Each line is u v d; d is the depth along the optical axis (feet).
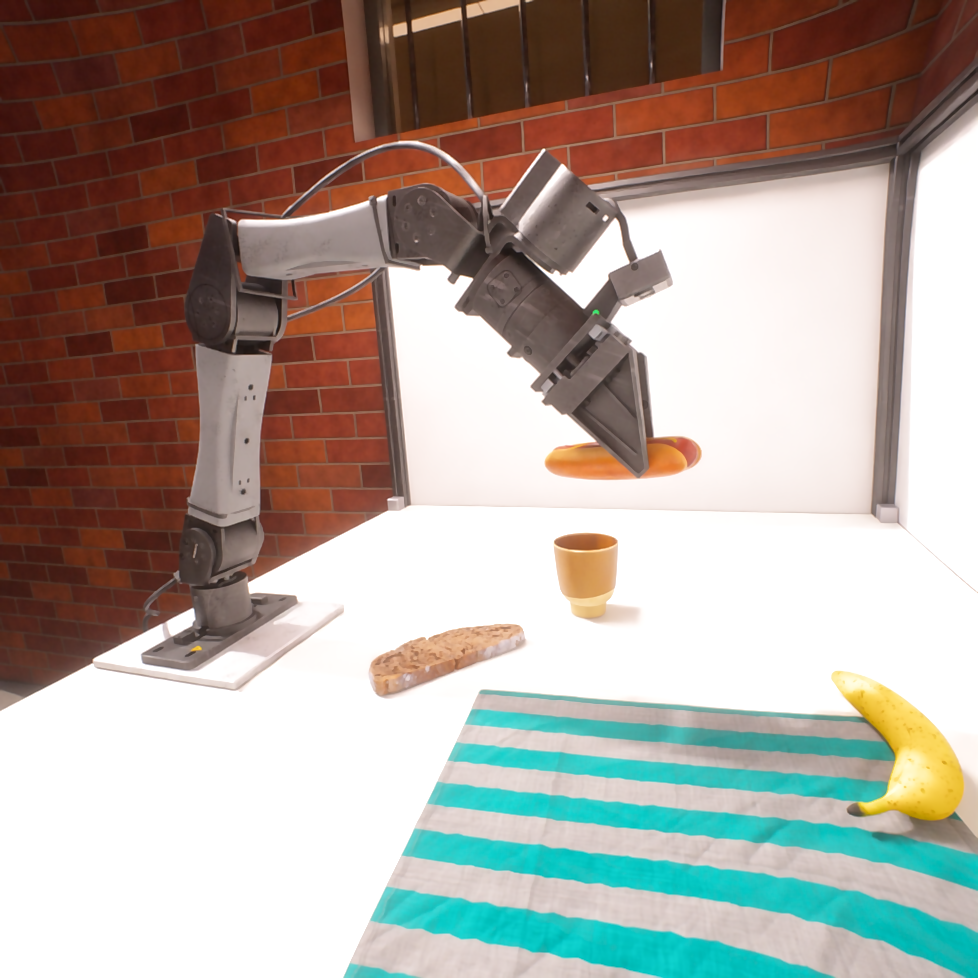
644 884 1.170
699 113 4.295
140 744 1.745
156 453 6.531
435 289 4.158
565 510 4.090
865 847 1.227
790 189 3.352
